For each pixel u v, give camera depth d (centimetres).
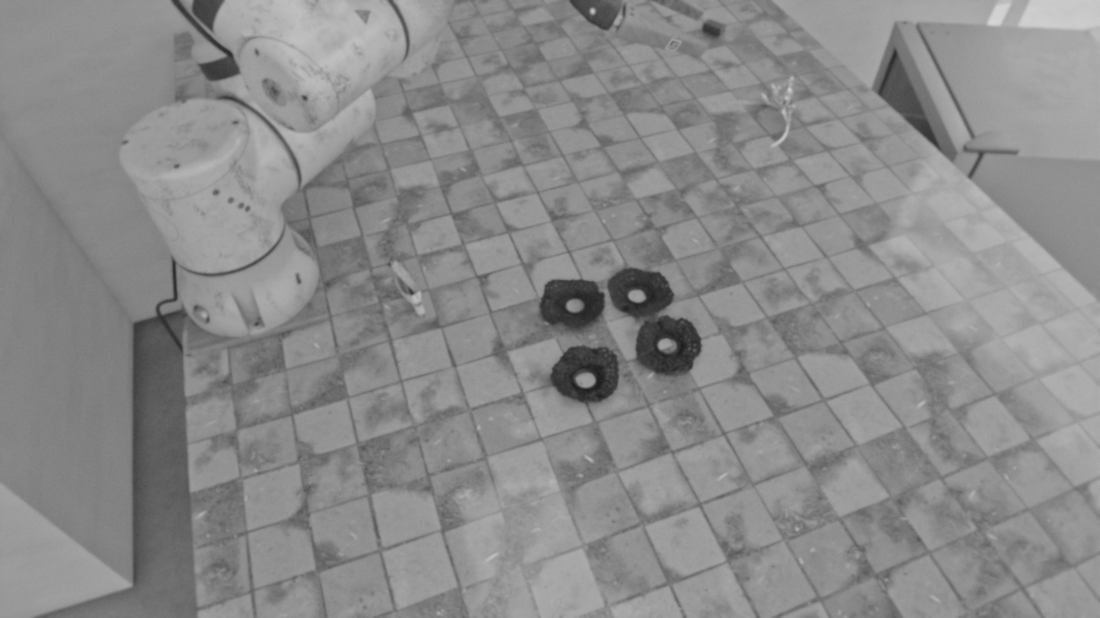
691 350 101.7
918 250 114.6
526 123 136.8
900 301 108.0
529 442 94.1
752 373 100.3
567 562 84.1
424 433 95.2
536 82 145.3
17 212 163.9
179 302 221.7
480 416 96.7
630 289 109.8
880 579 82.0
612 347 103.5
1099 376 98.8
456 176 127.5
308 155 98.9
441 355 103.1
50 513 142.5
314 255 114.3
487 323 106.6
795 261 113.5
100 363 188.0
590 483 90.3
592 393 97.4
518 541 85.8
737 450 92.9
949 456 91.6
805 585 81.8
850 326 105.2
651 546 85.1
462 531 86.7
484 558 84.5
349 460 92.8
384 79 147.0
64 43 157.1
